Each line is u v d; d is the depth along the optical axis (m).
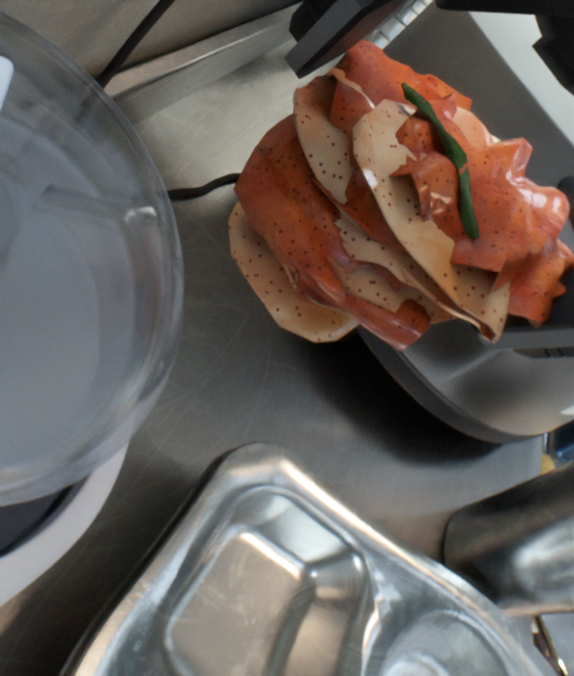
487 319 0.090
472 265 0.094
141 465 0.233
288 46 0.735
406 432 0.349
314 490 0.232
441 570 0.216
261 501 0.222
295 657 0.163
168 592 0.154
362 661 0.159
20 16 0.231
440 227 0.103
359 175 0.113
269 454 0.238
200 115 0.497
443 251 0.100
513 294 0.098
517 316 0.107
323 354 0.367
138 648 0.131
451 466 0.342
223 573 0.193
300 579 0.206
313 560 0.213
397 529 0.272
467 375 0.331
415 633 0.188
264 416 0.299
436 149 0.117
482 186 0.112
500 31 0.362
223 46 0.465
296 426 0.305
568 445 0.486
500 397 0.326
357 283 0.105
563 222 0.112
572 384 0.310
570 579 0.202
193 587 0.180
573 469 0.254
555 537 0.219
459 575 0.245
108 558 0.182
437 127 0.118
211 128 0.492
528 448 0.402
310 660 0.161
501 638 0.195
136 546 0.194
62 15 0.261
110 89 0.332
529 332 0.101
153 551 0.175
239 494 0.211
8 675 0.129
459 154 0.113
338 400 0.340
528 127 0.324
